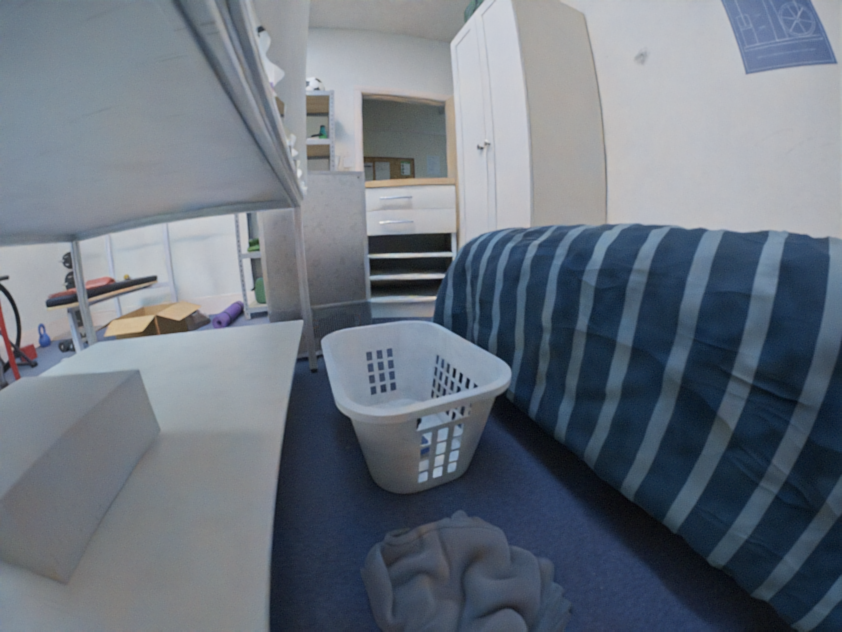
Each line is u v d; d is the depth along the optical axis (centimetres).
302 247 103.3
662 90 81.3
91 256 183.1
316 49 204.9
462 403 46.4
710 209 77.8
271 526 25.5
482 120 136.7
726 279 22.7
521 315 62.0
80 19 6.0
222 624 13.4
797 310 14.1
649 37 74.4
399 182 172.6
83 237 73.0
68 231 63.8
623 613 23.1
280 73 26.1
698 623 15.4
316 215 117.2
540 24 95.5
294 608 29.7
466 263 85.5
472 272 81.7
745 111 50.4
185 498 26.4
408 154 389.6
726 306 22.2
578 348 46.0
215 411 46.8
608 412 39.3
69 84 11.0
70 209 43.7
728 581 18.6
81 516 16.1
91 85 13.0
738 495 17.7
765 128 45.4
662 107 84.7
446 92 250.5
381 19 196.6
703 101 65.6
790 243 15.9
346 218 122.6
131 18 8.8
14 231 37.8
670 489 26.8
